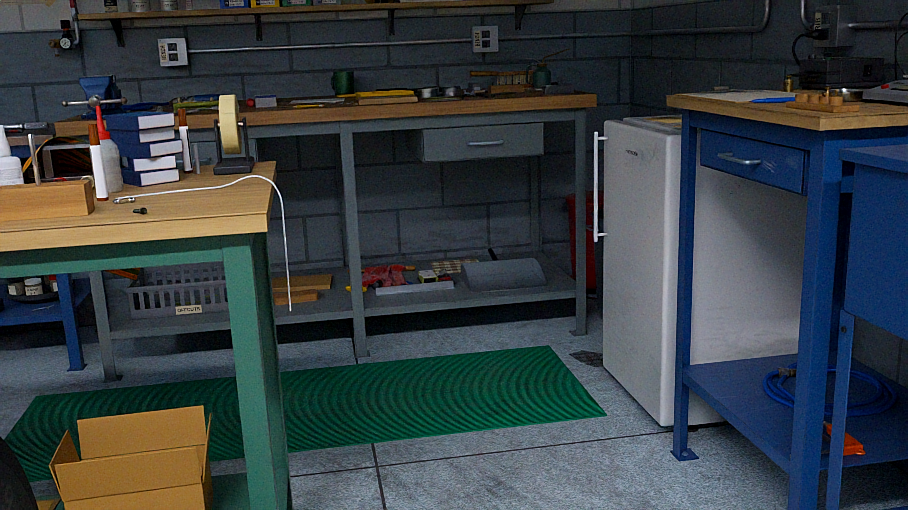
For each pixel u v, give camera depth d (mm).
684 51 3187
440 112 2913
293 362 3077
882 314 1377
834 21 2195
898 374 2145
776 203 2263
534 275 3398
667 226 2225
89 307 3562
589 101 2994
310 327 3451
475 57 3597
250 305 1258
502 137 3012
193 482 1561
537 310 3549
